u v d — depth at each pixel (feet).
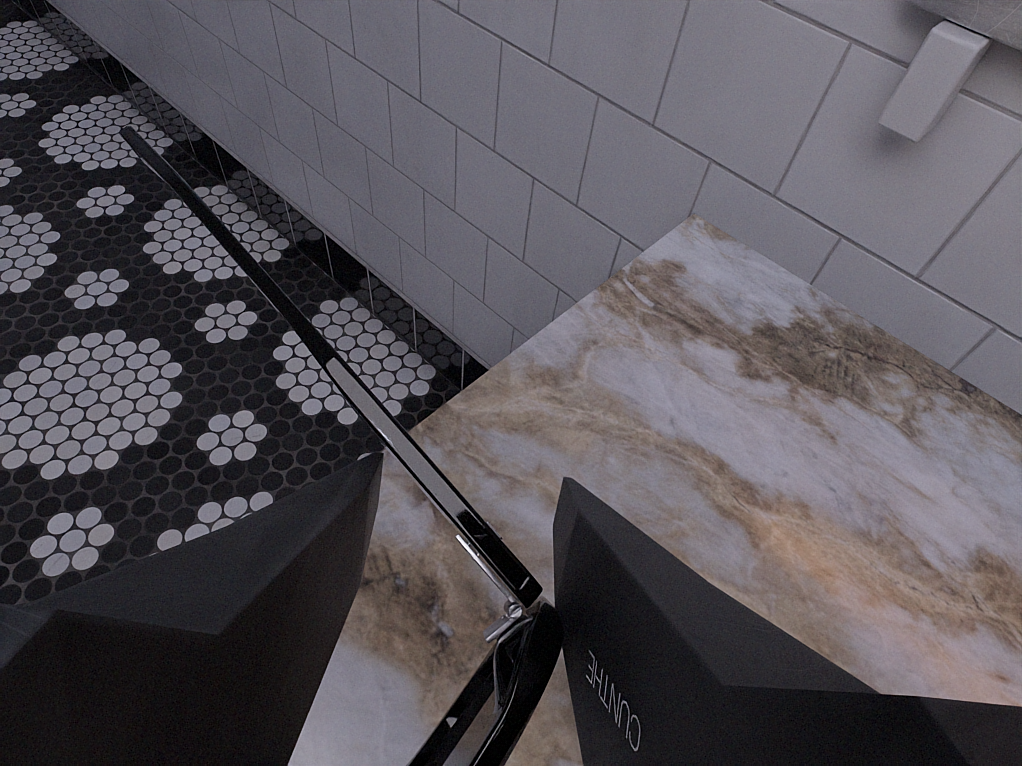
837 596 1.348
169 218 5.418
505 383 1.585
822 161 1.967
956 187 1.755
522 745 1.132
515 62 2.599
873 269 2.045
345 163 4.030
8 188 5.440
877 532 1.444
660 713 0.220
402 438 0.328
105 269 5.025
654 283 1.840
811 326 1.801
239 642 0.187
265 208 5.343
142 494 3.996
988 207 1.728
